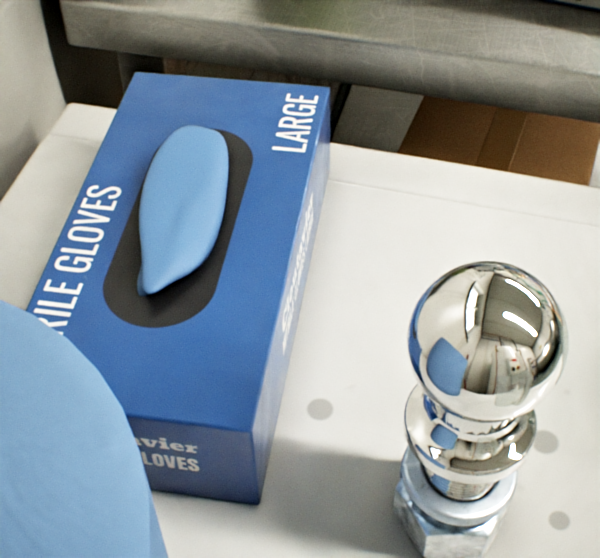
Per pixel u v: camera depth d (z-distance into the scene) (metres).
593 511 0.442
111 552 0.226
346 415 0.483
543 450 0.465
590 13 0.633
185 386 0.417
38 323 0.275
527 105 0.619
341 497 0.452
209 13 0.641
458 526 0.411
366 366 0.503
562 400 0.485
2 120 0.652
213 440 0.411
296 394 0.492
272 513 0.447
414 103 1.693
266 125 0.535
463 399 0.327
